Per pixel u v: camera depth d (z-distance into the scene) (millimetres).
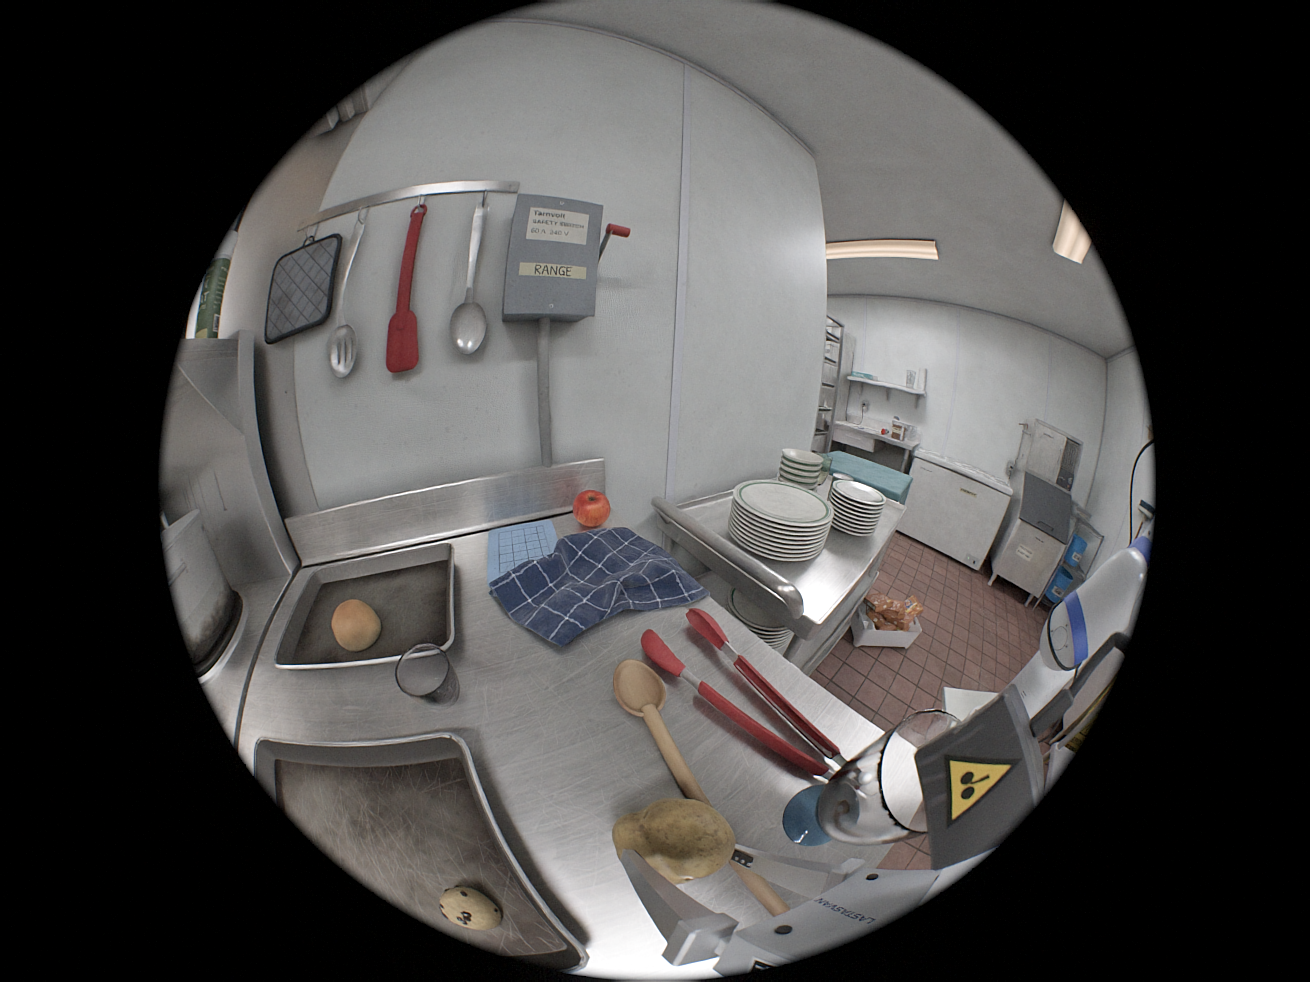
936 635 1019
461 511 473
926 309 1779
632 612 348
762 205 613
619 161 372
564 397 560
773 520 543
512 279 345
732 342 753
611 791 138
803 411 1089
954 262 871
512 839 74
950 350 1705
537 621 298
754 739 184
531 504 556
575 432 601
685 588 376
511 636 286
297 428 229
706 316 674
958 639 920
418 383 381
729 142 444
